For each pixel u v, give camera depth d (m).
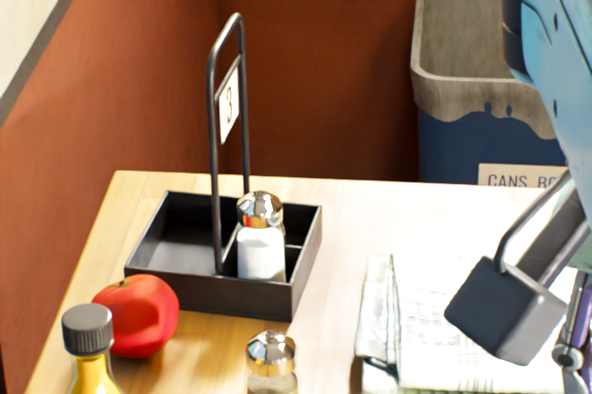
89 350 0.854
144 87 2.269
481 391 1.049
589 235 0.470
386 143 3.071
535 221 1.255
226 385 1.076
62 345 1.119
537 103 2.513
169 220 1.250
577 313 0.544
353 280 1.186
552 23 0.347
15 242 1.621
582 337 0.551
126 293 1.074
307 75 3.011
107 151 2.041
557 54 0.344
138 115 2.234
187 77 2.636
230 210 1.236
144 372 1.091
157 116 2.380
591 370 0.562
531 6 0.376
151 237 1.203
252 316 1.143
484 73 2.913
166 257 1.212
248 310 1.141
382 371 1.067
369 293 1.142
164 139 2.448
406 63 2.974
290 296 1.126
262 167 3.131
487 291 0.444
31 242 1.684
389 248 1.224
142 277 1.098
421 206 1.278
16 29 1.590
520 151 2.580
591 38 0.310
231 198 1.230
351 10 2.929
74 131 1.856
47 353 1.111
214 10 2.902
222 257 1.155
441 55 2.899
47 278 1.759
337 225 1.254
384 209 1.274
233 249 1.179
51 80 1.738
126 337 1.070
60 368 1.096
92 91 1.940
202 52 2.783
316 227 1.201
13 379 1.637
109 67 2.031
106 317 0.858
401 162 3.090
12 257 1.612
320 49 2.979
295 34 2.968
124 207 1.283
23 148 1.636
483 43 2.884
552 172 2.595
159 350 1.090
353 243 1.231
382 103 3.025
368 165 3.102
